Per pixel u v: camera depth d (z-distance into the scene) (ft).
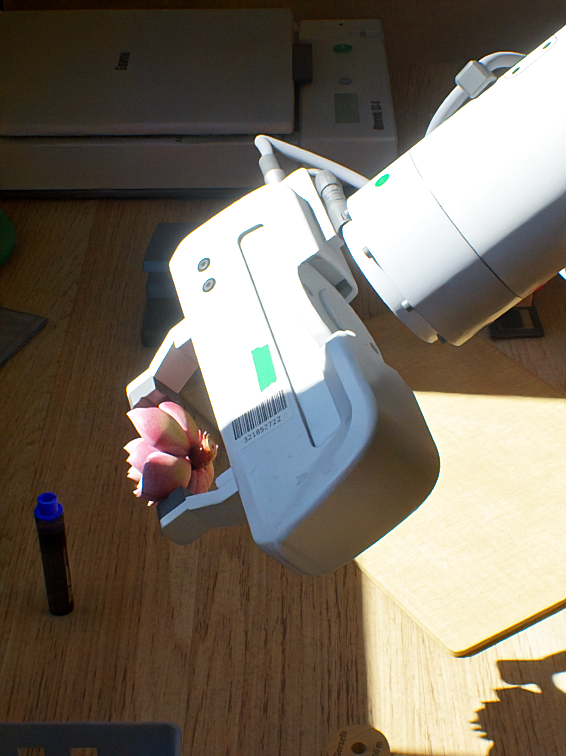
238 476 1.970
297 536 1.867
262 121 3.861
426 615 2.612
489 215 1.887
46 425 3.128
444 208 1.902
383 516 1.898
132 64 4.195
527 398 3.163
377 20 4.576
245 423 2.010
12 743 2.167
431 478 1.915
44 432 3.108
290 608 2.651
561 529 2.802
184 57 4.234
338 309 2.070
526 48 6.244
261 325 2.097
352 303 3.525
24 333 3.406
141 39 4.355
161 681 2.507
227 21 4.468
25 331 3.412
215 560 2.762
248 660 2.545
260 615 2.637
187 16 4.508
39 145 3.884
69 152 3.893
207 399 3.176
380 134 3.883
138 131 3.864
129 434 3.098
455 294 1.931
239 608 2.653
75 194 3.963
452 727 2.412
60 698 2.477
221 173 3.924
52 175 3.932
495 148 1.882
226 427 2.034
